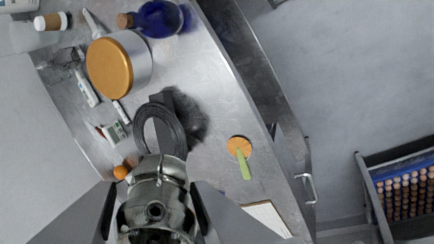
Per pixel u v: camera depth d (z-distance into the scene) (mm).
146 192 87
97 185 83
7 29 546
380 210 703
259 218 539
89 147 692
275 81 990
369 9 771
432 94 772
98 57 384
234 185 518
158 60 431
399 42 765
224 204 84
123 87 402
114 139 565
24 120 559
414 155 795
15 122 528
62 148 662
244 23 912
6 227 402
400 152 1009
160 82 458
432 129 842
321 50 997
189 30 369
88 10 444
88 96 568
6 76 526
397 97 893
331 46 961
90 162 676
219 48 368
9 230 406
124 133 604
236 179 504
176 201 83
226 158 484
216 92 411
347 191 1323
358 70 947
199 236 713
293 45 1054
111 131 562
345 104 1069
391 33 768
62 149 661
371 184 862
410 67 787
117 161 724
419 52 728
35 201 511
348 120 1102
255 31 1107
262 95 1056
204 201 85
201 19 351
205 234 76
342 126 1137
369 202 1048
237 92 392
